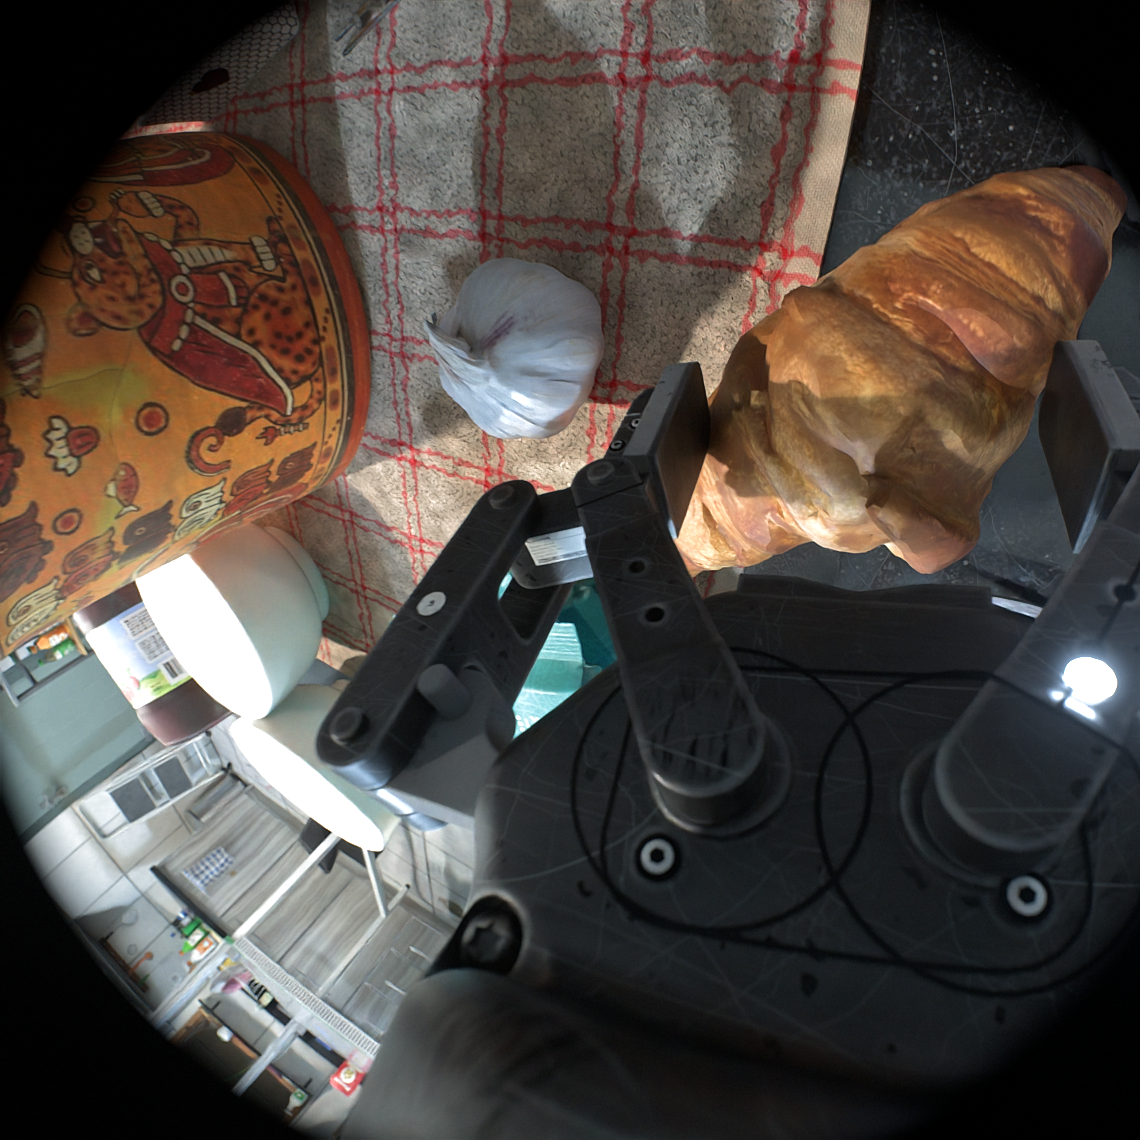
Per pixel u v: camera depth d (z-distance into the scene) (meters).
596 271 0.163
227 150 0.166
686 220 0.146
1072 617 0.052
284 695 0.281
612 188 0.150
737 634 0.070
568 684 0.162
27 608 0.135
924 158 0.119
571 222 0.159
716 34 0.121
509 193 0.163
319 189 0.190
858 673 0.062
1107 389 0.081
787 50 0.116
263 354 0.170
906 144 0.119
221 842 3.171
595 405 0.184
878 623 0.065
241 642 0.328
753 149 0.131
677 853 0.054
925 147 0.118
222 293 0.154
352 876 3.177
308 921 2.917
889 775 0.053
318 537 0.291
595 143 0.146
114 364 0.131
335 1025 1.602
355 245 0.195
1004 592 0.158
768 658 0.067
